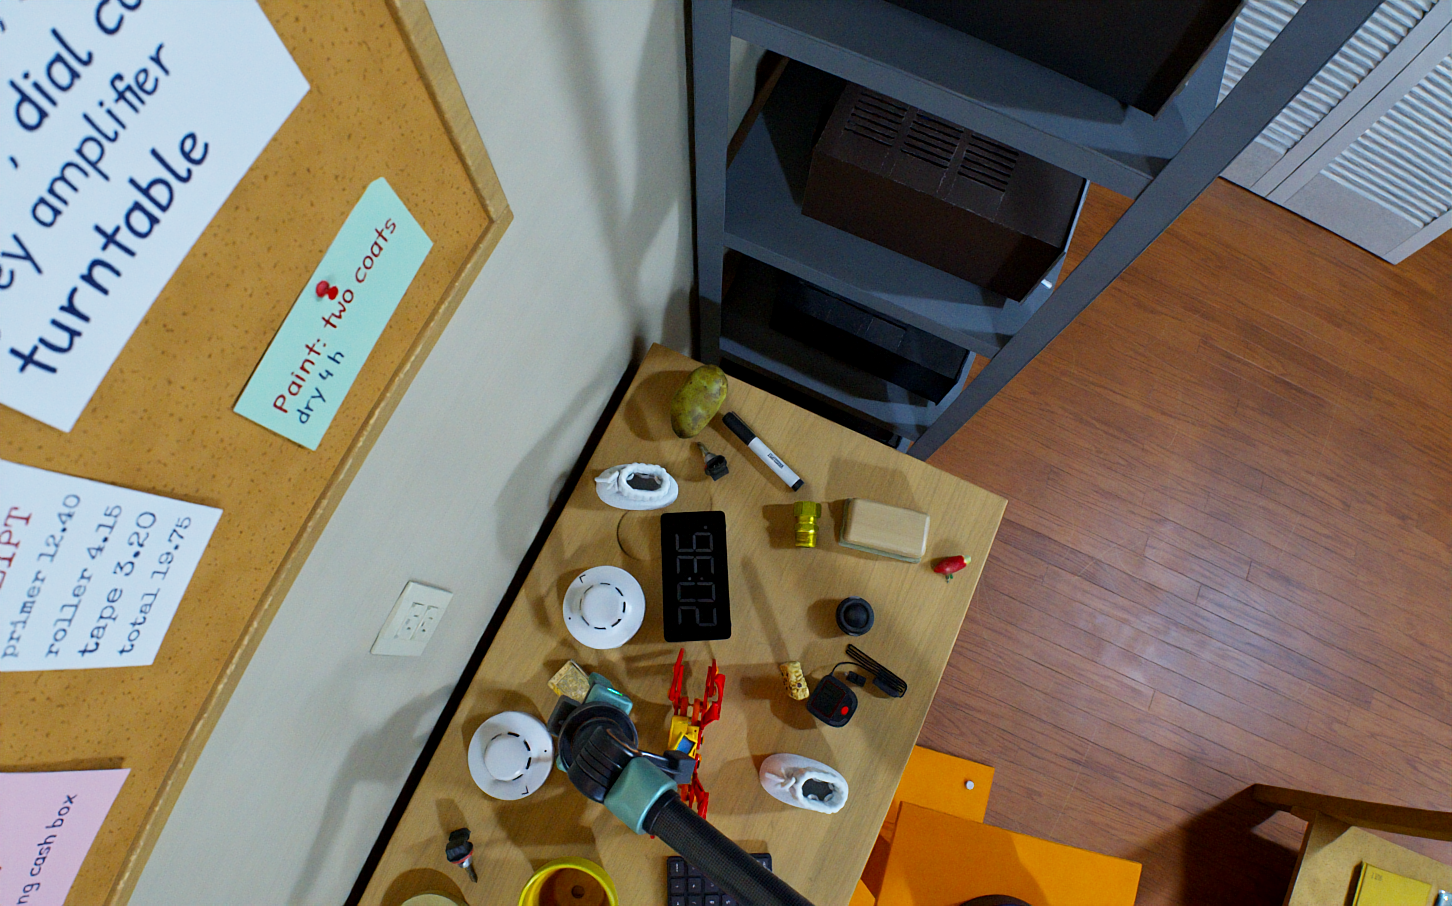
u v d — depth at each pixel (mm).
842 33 632
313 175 341
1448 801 1635
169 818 452
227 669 431
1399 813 1223
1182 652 1737
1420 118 1601
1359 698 1708
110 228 249
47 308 237
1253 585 1781
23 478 256
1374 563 1798
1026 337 893
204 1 244
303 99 314
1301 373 1933
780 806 886
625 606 919
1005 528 1811
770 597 950
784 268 1002
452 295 498
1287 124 1824
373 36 335
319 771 650
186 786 459
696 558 933
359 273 402
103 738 351
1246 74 477
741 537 970
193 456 343
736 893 529
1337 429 1893
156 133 250
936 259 945
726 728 908
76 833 344
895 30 634
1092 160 615
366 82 345
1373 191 1854
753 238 983
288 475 421
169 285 290
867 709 917
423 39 359
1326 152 1830
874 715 915
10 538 258
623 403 1016
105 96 225
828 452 1002
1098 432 1879
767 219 991
